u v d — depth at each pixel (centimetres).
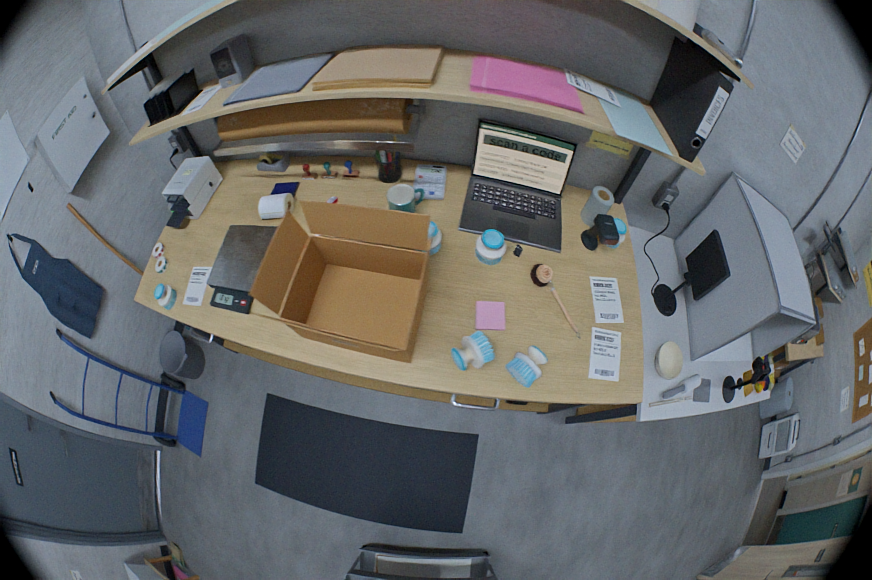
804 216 49.7
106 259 94.1
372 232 71.9
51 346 45.2
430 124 93.7
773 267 46.2
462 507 131.0
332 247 80.0
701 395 80.1
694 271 78.6
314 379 162.2
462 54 63.9
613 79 61.4
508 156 92.8
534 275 84.5
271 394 157.0
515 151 90.8
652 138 51.5
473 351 71.3
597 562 103.7
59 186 44.1
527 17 52.7
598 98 56.9
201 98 65.0
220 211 101.4
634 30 43.7
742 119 45.4
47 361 39.5
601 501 125.5
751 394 74.9
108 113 64.1
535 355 71.7
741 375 80.4
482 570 102.5
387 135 100.4
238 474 133.2
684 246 101.4
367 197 100.7
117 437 88.1
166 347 146.4
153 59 52.5
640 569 90.9
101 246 88.6
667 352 88.5
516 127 84.7
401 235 70.9
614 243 79.4
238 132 73.2
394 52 59.8
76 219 64.2
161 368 146.6
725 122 51.6
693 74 35.1
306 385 160.6
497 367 77.1
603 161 90.4
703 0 19.3
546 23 52.8
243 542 110.2
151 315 138.4
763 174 56.0
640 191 96.4
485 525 125.8
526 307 83.9
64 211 52.9
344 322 82.1
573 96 53.5
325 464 140.5
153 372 137.6
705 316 82.5
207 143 105.4
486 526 125.5
